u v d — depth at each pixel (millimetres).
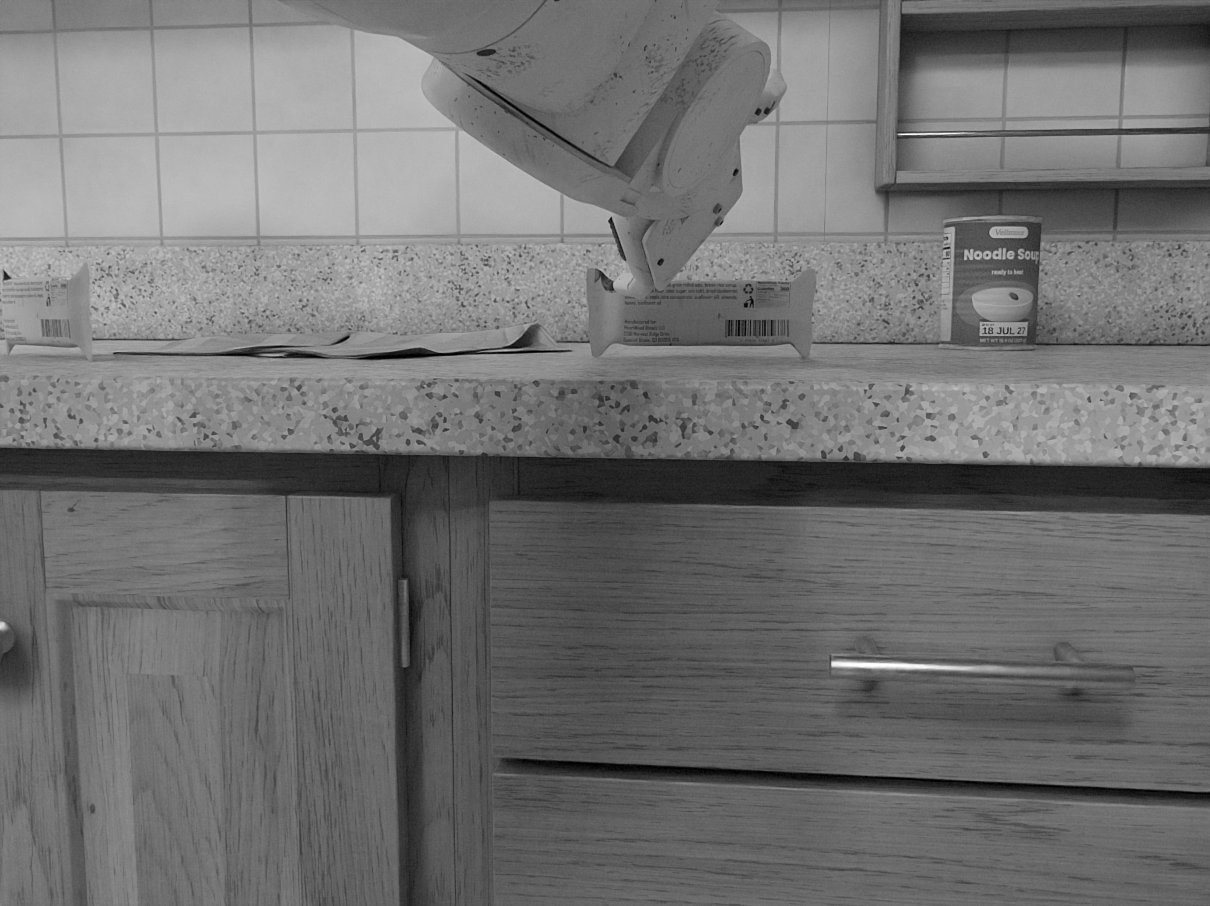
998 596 560
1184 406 511
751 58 482
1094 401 515
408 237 1178
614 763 616
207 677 617
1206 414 510
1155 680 556
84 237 1220
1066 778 567
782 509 568
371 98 1165
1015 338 947
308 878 623
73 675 633
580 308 1153
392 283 1173
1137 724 560
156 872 635
